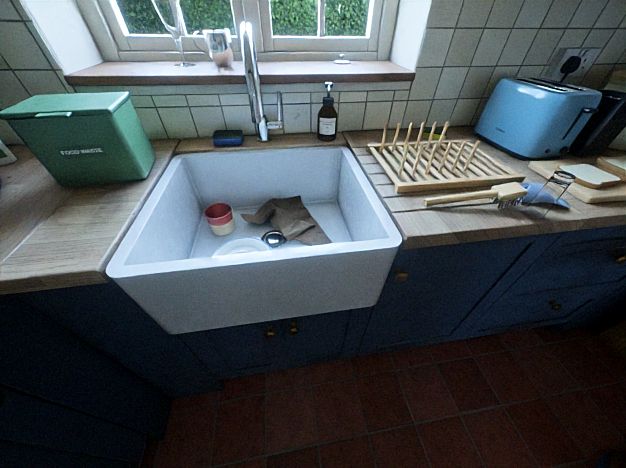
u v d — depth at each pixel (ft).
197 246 2.632
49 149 1.837
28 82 2.330
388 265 1.822
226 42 2.608
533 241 2.207
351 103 2.919
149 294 1.600
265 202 3.158
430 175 2.337
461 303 2.921
